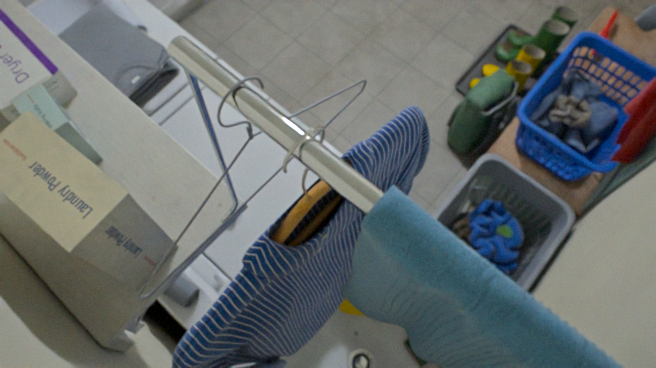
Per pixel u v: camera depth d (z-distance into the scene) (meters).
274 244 0.515
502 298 0.349
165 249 0.744
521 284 1.759
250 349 0.693
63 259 0.766
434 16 2.950
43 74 0.825
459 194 1.927
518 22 2.933
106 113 0.878
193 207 0.803
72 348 0.610
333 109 2.670
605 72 2.209
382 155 0.603
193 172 0.830
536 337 0.340
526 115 1.991
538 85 1.875
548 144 2.017
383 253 0.390
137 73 1.474
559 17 2.490
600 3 2.999
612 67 2.221
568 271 1.499
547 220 1.962
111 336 0.718
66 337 0.626
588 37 1.980
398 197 0.381
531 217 2.188
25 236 0.781
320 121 2.638
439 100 2.698
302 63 2.798
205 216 0.797
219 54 2.822
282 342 0.852
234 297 0.522
